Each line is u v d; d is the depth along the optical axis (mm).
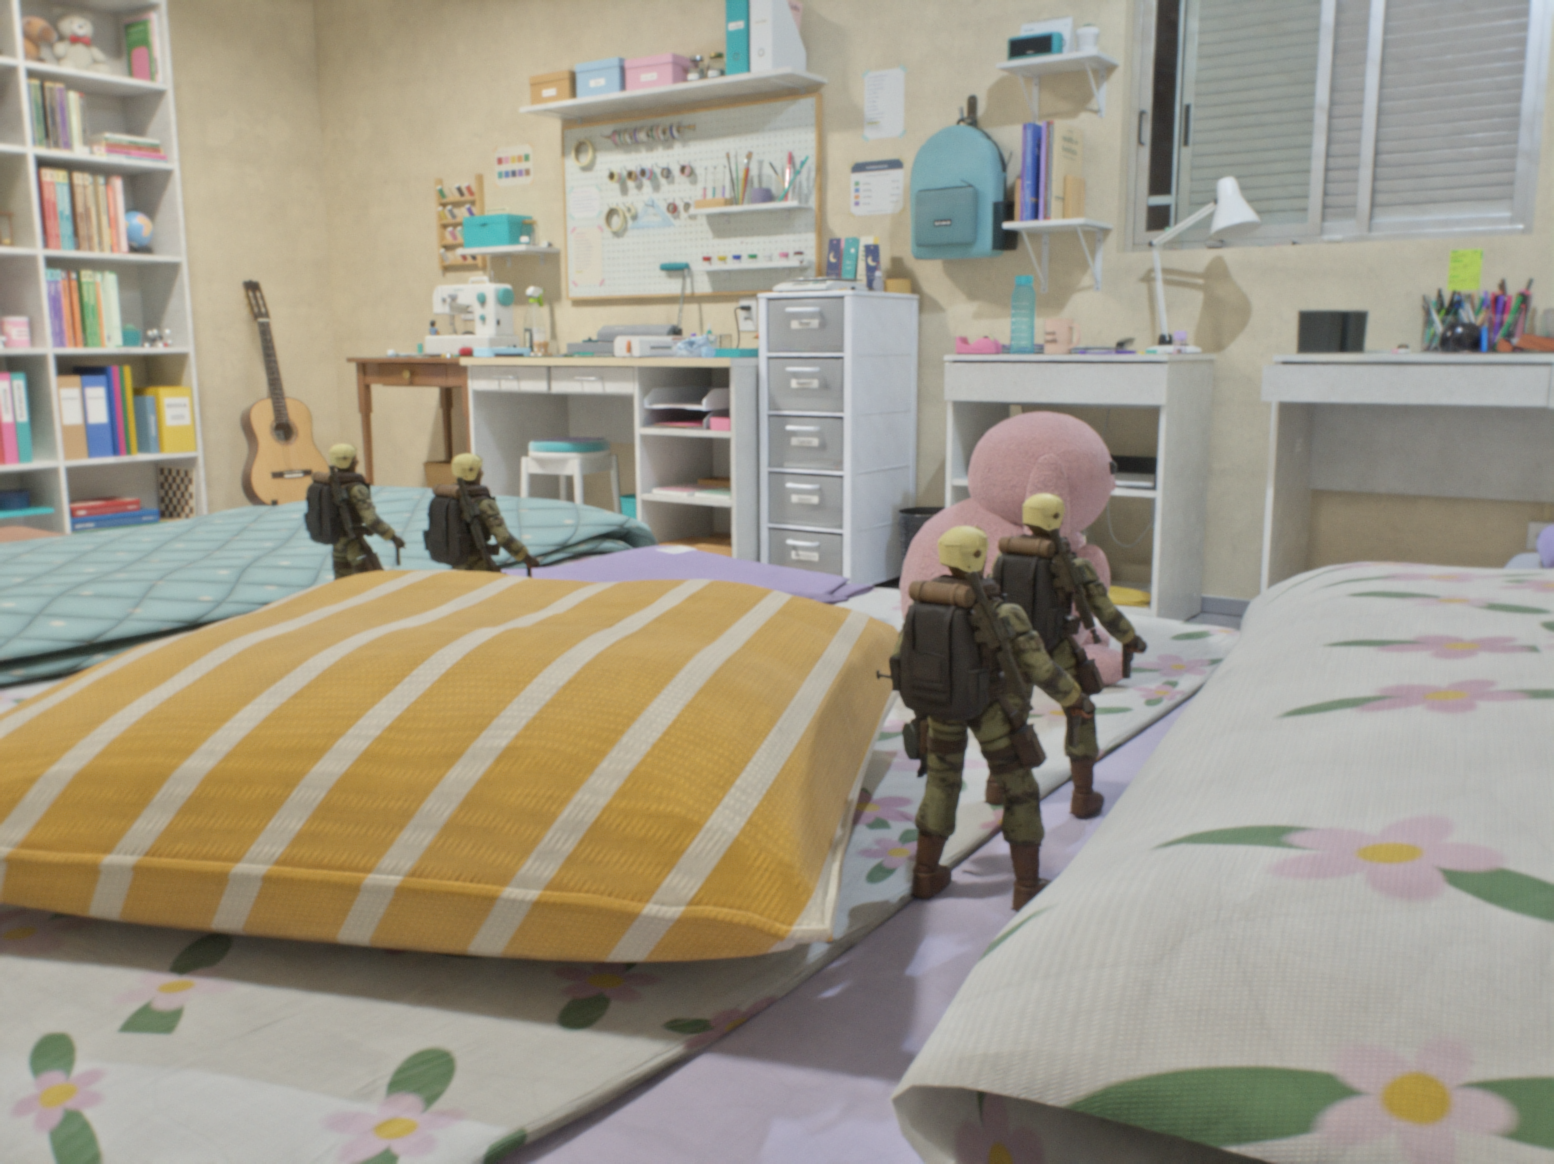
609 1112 399
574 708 469
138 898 473
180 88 5296
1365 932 313
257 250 5647
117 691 519
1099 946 327
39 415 4752
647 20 4739
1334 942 312
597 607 638
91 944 494
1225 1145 289
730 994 470
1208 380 3715
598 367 4410
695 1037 440
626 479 5121
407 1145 365
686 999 466
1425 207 3513
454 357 4870
